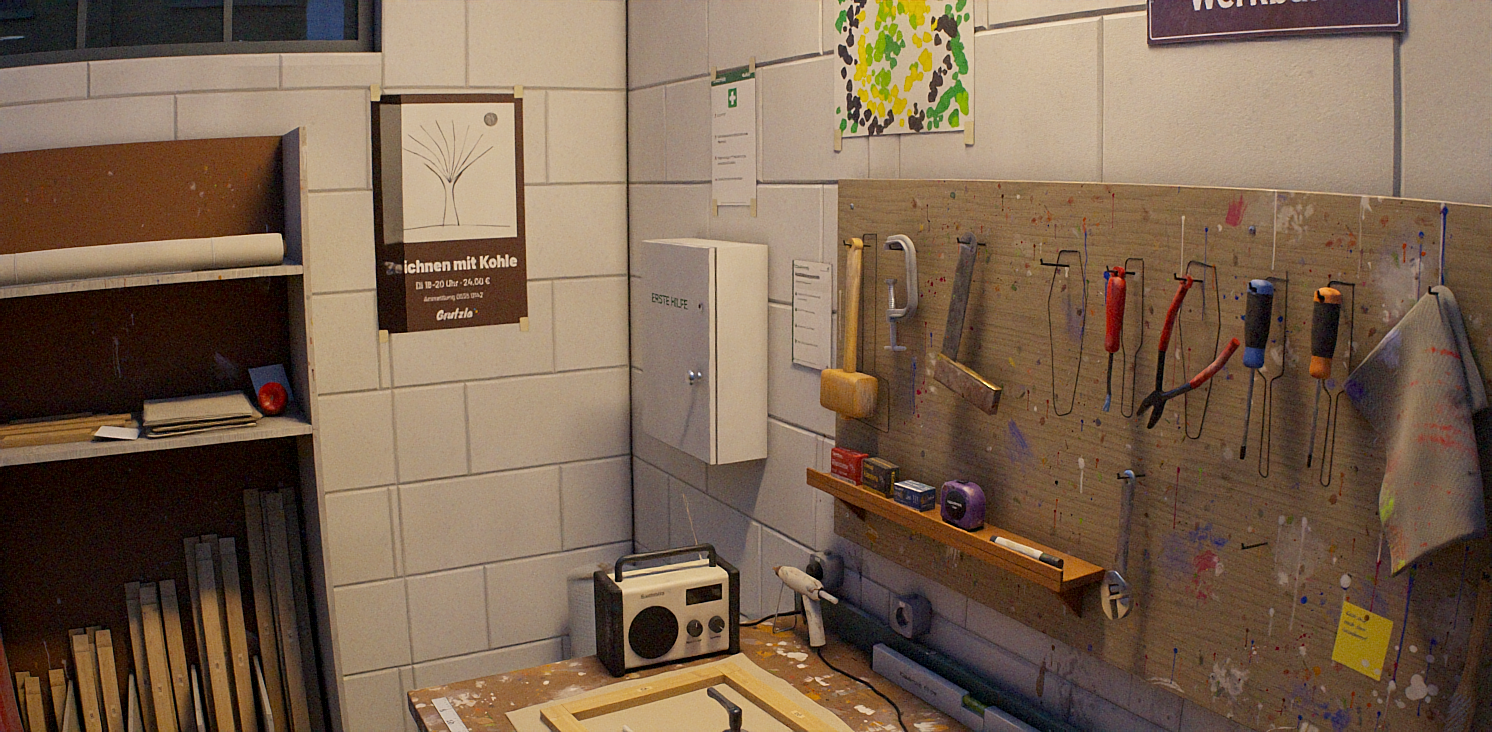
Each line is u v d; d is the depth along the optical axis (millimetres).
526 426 3007
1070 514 1621
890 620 2117
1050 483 1655
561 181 2956
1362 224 1145
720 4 2508
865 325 2055
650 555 2086
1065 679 1702
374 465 2804
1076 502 1608
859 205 2039
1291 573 1270
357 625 2834
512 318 2941
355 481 2783
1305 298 1228
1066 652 1692
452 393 2886
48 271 2003
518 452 3006
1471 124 1026
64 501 2376
